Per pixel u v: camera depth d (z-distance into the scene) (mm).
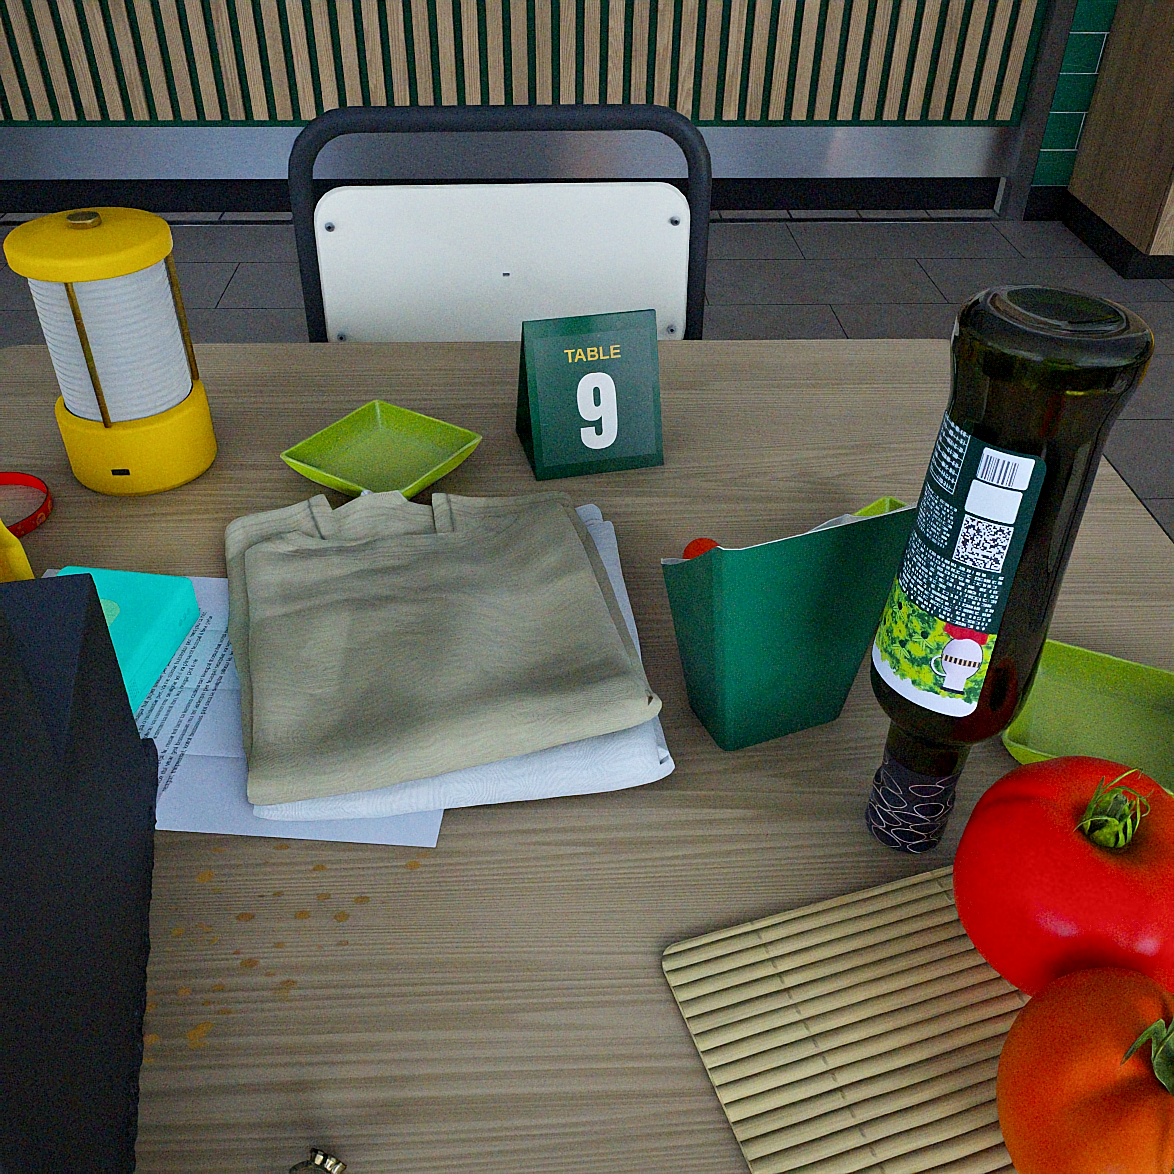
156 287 604
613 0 2887
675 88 3041
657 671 532
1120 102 2901
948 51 2998
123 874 381
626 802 467
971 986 397
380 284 1046
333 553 575
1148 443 2223
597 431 667
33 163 3081
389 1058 375
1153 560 610
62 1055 285
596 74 2994
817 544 424
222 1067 372
